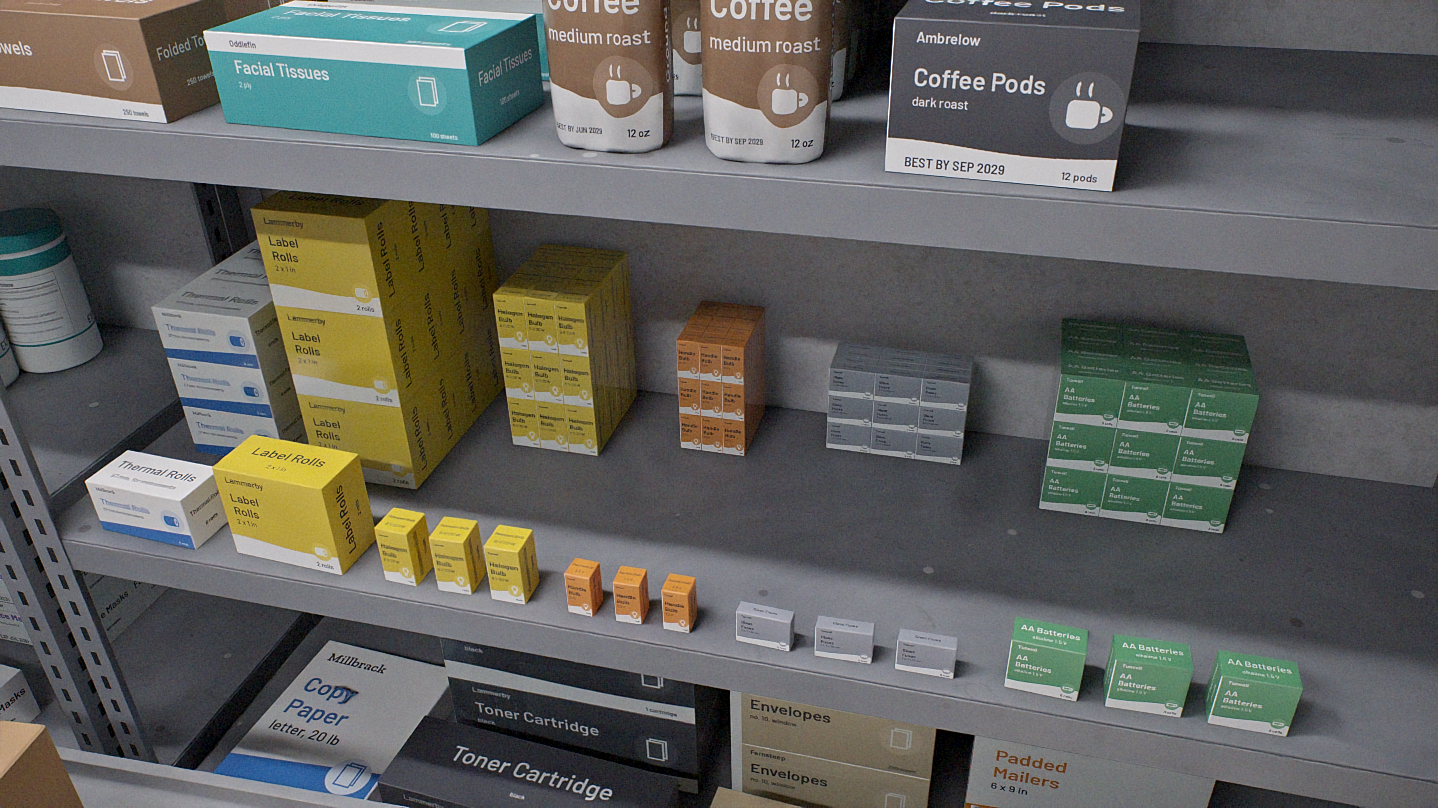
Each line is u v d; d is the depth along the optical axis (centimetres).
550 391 128.1
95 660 129.1
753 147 79.3
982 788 137.8
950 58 72.8
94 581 167.5
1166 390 110.3
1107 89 70.8
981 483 125.4
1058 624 105.7
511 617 107.9
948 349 131.3
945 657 98.8
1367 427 123.0
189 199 148.8
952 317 129.1
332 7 93.1
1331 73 97.4
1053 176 74.6
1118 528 118.1
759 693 104.1
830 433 130.7
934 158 76.5
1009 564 113.3
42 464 131.8
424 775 133.4
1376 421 122.4
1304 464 127.1
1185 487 115.2
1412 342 117.0
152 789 115.4
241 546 116.2
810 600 109.2
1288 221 70.3
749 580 111.9
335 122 87.0
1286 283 117.2
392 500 124.5
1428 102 89.8
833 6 75.8
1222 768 94.4
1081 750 97.4
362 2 100.0
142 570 118.6
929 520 119.8
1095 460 116.3
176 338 124.7
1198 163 78.5
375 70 83.6
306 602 114.3
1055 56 70.8
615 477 127.6
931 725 100.5
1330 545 115.1
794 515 120.9
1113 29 69.0
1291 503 121.3
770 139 78.5
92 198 153.0
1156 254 73.5
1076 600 108.6
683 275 135.4
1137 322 123.6
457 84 82.0
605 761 134.7
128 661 169.0
